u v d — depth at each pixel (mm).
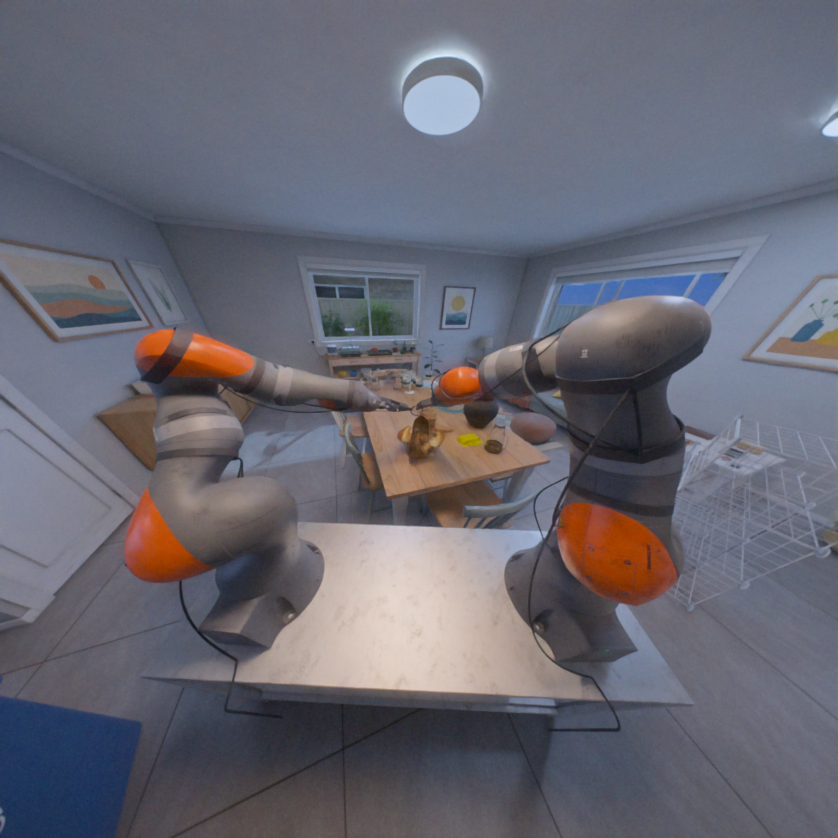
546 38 684
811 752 769
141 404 1578
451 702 776
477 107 869
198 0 615
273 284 2802
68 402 1312
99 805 609
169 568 339
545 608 505
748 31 656
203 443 418
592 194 1618
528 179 1445
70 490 1258
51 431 1207
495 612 560
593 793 697
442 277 3341
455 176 1429
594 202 1740
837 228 1408
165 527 347
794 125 983
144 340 422
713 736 794
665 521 312
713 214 1834
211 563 365
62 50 747
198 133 1107
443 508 1189
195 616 542
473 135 1081
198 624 528
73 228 1491
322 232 2628
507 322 4098
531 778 717
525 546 716
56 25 678
